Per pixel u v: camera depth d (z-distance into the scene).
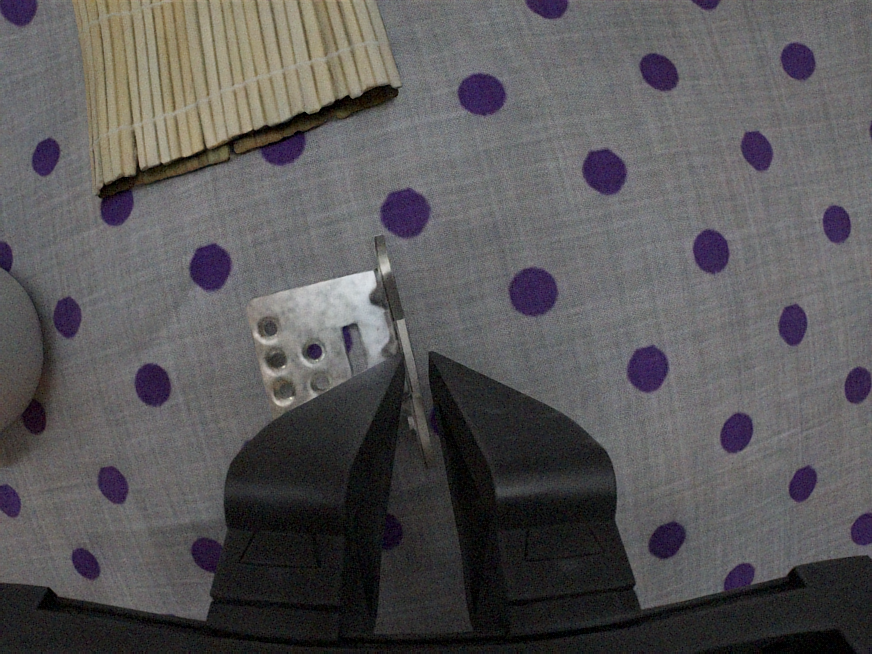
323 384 0.161
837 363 0.157
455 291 0.157
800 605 0.055
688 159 0.152
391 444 0.121
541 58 0.150
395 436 0.129
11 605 0.056
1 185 0.156
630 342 0.158
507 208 0.155
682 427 0.160
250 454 0.075
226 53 0.144
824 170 0.150
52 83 0.153
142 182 0.153
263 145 0.153
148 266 0.158
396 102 0.152
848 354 0.156
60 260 0.159
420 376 0.160
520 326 0.158
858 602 0.054
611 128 0.152
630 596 0.060
